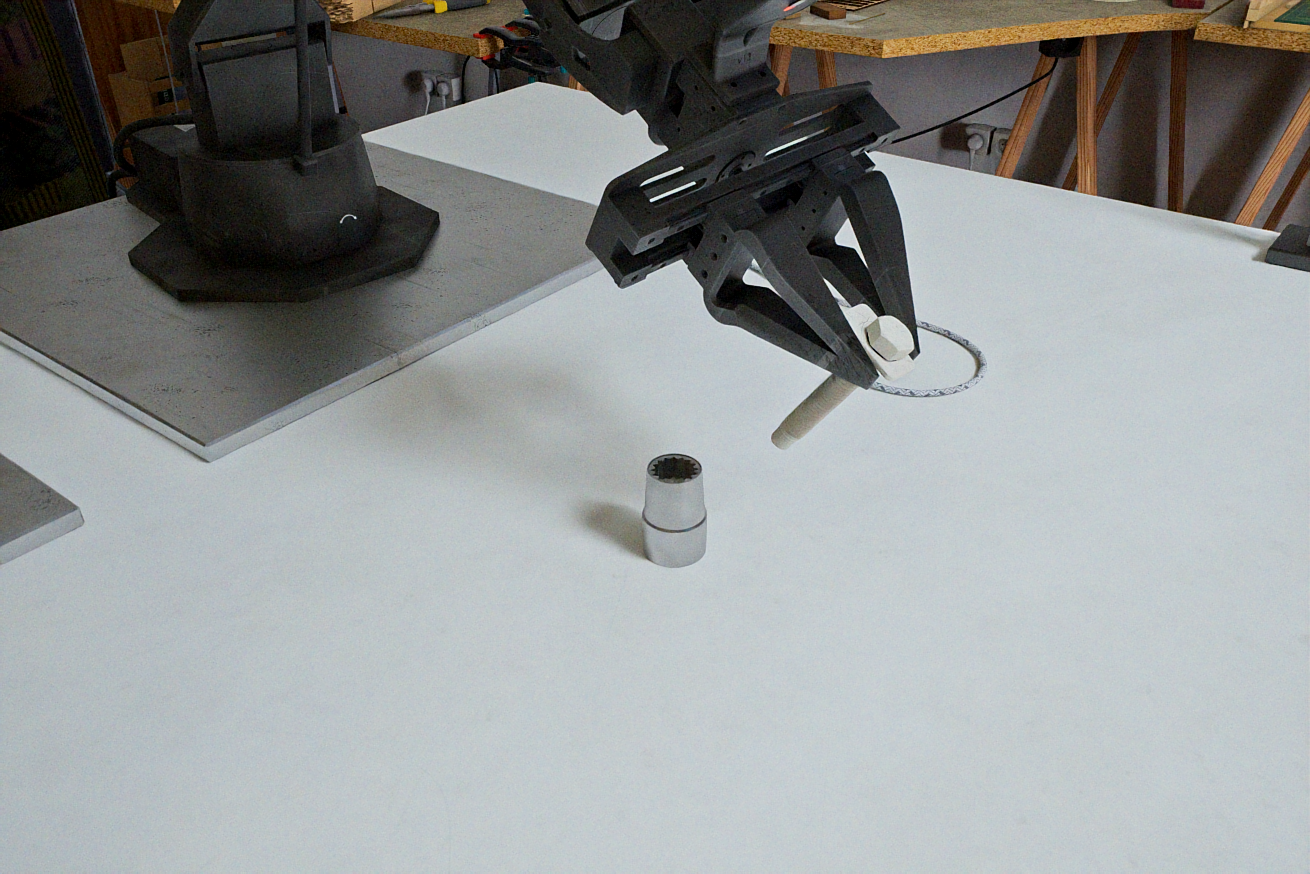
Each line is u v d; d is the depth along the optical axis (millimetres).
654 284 772
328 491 558
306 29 685
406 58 3321
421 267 771
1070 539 518
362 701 434
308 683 443
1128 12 1683
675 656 454
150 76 3537
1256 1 1558
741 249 430
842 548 514
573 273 768
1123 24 1668
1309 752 408
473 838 379
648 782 399
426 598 487
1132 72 2466
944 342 691
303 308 715
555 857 372
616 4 477
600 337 703
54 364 660
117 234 829
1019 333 701
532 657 454
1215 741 413
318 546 520
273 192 726
